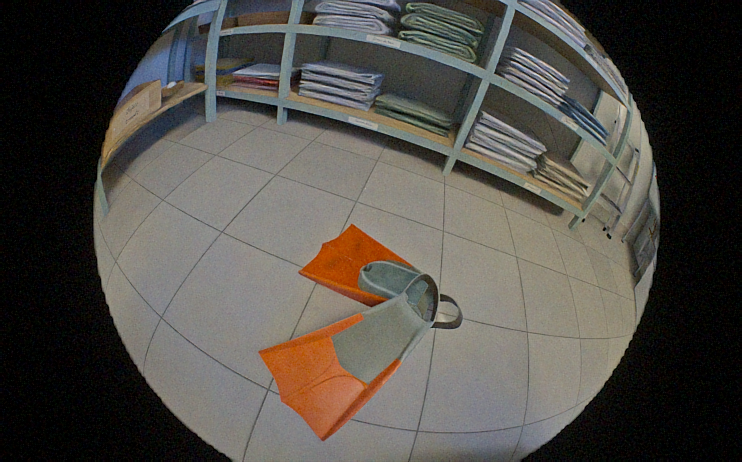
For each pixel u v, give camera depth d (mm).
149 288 384
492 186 1119
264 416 302
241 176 753
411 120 1033
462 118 1266
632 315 654
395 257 610
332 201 768
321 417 322
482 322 564
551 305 646
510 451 268
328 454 273
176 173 682
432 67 1124
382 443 313
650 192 802
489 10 768
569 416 298
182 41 760
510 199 1076
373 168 964
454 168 1145
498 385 434
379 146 1119
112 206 463
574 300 682
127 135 465
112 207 461
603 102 849
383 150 1098
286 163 860
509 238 850
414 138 982
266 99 997
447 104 1238
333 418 323
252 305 466
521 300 641
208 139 875
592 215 1339
